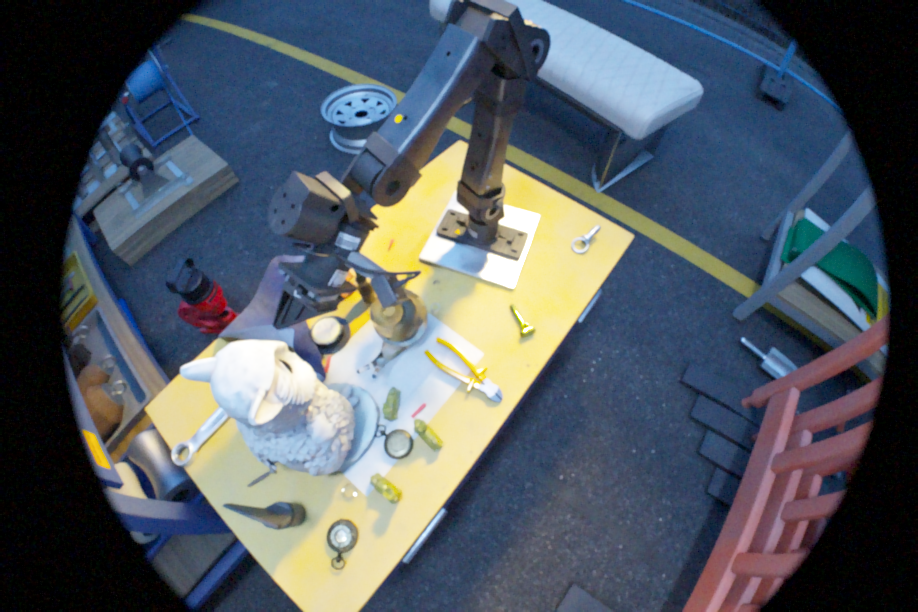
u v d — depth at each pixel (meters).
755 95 2.221
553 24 1.566
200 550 0.737
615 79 1.342
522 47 0.413
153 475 0.728
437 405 0.600
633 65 1.406
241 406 0.342
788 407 0.875
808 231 1.204
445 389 0.614
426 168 0.880
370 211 0.482
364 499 0.527
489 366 0.638
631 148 1.543
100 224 1.347
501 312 0.691
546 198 0.844
